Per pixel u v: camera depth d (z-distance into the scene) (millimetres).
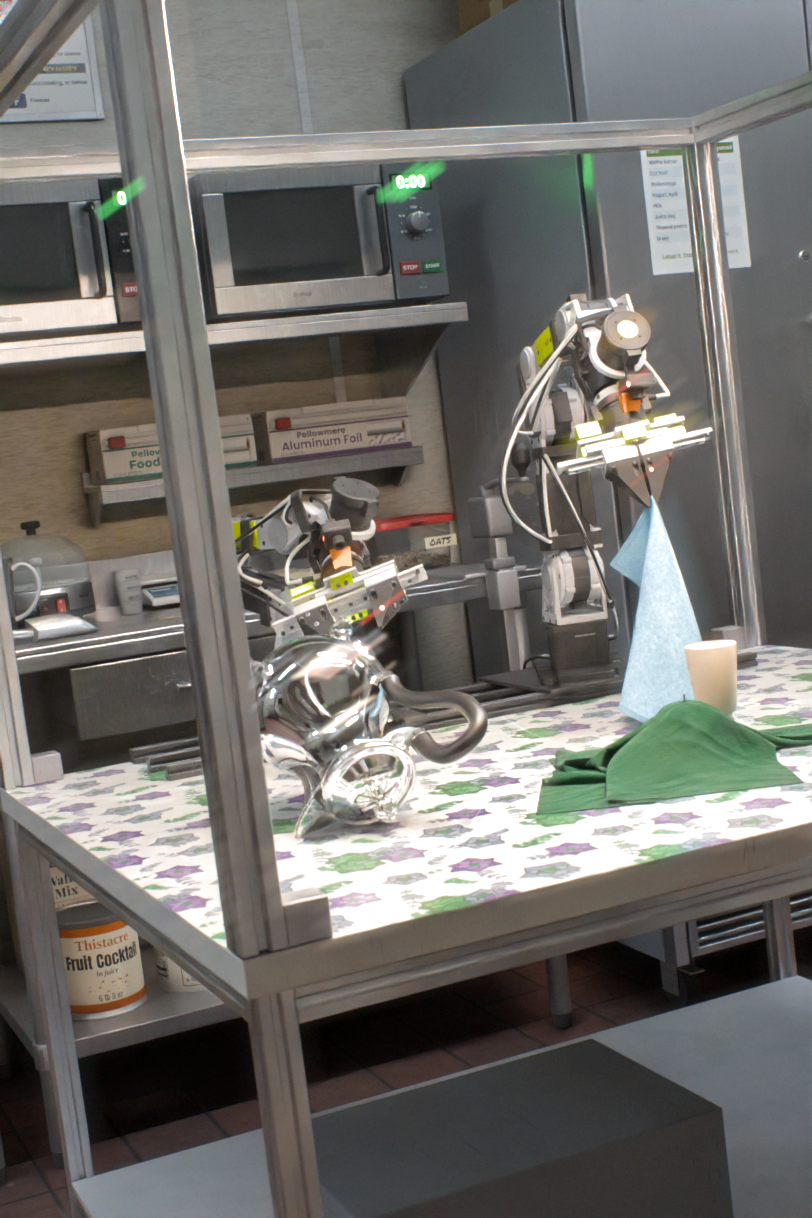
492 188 3436
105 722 2916
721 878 1548
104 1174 2331
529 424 2450
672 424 2190
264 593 2337
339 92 3706
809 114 3264
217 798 1361
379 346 3740
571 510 2384
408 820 1795
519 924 1466
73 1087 2315
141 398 3560
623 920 1528
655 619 2145
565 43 3112
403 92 3766
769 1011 2641
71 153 2266
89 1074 3396
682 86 3149
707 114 2612
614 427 2185
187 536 1334
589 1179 1767
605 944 3826
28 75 1687
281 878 1615
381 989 1427
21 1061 3513
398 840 1711
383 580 2144
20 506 3469
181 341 1335
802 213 3267
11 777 2267
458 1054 3259
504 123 3351
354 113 3722
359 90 3724
